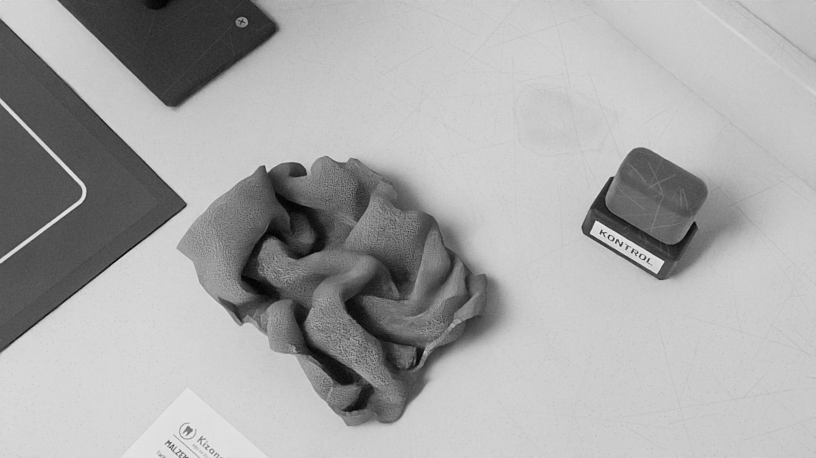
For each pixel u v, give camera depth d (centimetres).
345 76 76.9
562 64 78.5
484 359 68.8
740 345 70.3
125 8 77.2
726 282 72.1
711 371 69.4
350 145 74.6
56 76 75.2
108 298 68.9
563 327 70.0
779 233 73.9
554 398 68.0
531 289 71.0
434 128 75.6
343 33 78.5
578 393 68.3
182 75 75.2
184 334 68.2
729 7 72.9
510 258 71.8
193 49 76.1
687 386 68.9
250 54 77.2
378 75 77.2
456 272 69.1
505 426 67.1
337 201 69.9
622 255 71.9
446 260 69.2
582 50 79.2
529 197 73.8
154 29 76.6
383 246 69.0
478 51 78.6
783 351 70.3
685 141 76.5
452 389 67.8
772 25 72.6
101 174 72.3
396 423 66.7
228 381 67.1
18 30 76.8
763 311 71.4
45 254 69.7
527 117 76.5
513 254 72.0
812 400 69.1
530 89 77.5
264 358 67.9
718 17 72.6
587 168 75.1
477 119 76.1
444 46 78.6
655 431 67.6
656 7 75.8
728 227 73.8
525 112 76.6
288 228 68.4
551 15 80.3
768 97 73.4
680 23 75.1
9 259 69.4
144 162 72.9
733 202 74.7
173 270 70.0
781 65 71.3
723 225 73.9
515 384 68.2
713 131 77.0
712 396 68.8
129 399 66.3
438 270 68.6
